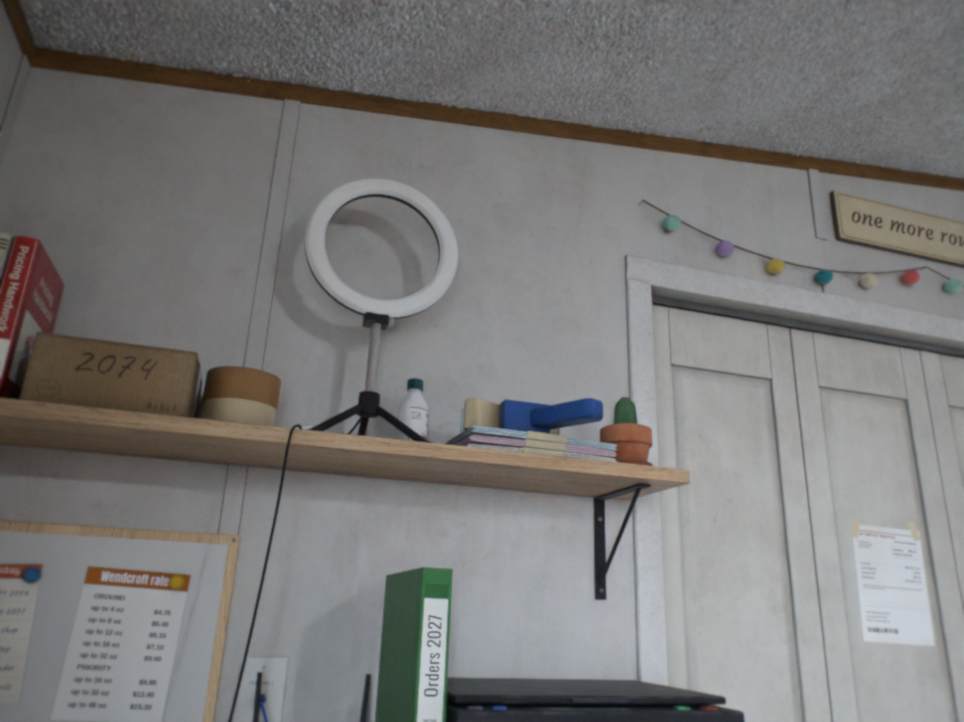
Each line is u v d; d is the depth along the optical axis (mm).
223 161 1319
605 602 1285
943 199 1896
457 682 1040
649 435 1243
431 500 1246
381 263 1353
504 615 1224
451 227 1282
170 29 1253
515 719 860
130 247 1221
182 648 1055
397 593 1024
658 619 1296
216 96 1354
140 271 1214
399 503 1228
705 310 1596
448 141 1481
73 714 992
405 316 1208
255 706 1007
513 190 1493
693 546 1413
